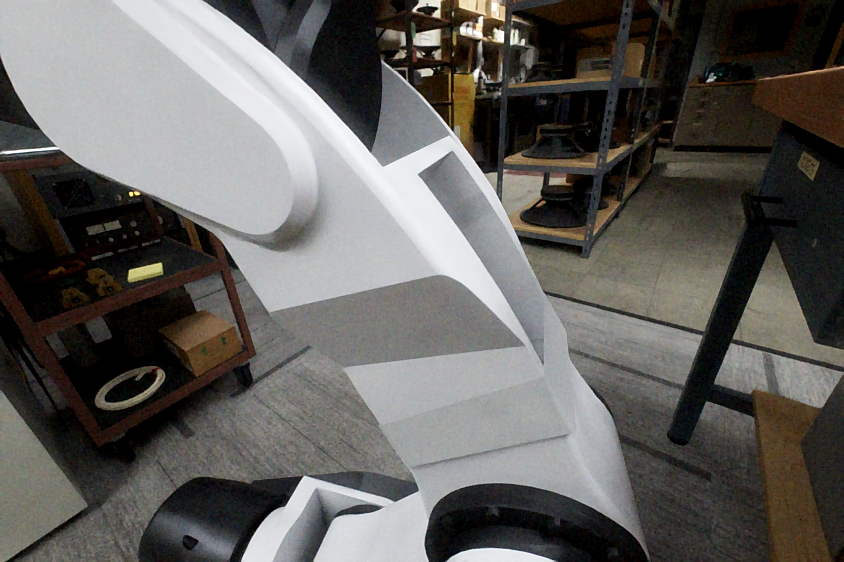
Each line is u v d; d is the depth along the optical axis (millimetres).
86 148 145
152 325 1140
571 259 2021
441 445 211
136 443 1030
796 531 551
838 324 253
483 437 198
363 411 1093
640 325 1418
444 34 4173
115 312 1115
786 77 394
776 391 1078
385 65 240
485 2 4510
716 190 3194
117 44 120
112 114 134
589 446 217
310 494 524
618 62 1599
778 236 428
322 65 157
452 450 209
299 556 505
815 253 306
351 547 433
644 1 1894
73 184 1555
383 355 191
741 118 4706
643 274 1810
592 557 195
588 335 1377
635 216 2653
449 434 205
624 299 1602
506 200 3267
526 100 4886
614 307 1547
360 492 523
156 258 1073
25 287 931
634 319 1457
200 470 941
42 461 751
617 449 257
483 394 187
